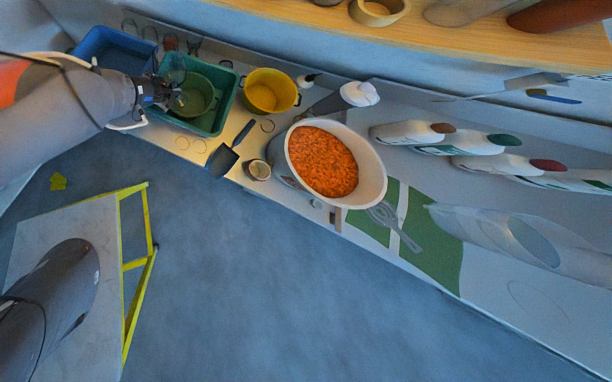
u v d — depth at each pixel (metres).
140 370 1.183
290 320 1.239
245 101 0.838
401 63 0.721
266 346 1.204
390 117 0.816
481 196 0.710
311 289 1.288
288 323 1.235
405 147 0.768
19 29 1.384
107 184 1.545
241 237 1.385
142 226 1.424
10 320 0.445
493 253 0.655
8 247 1.416
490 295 0.622
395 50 0.687
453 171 0.737
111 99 0.273
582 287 0.639
